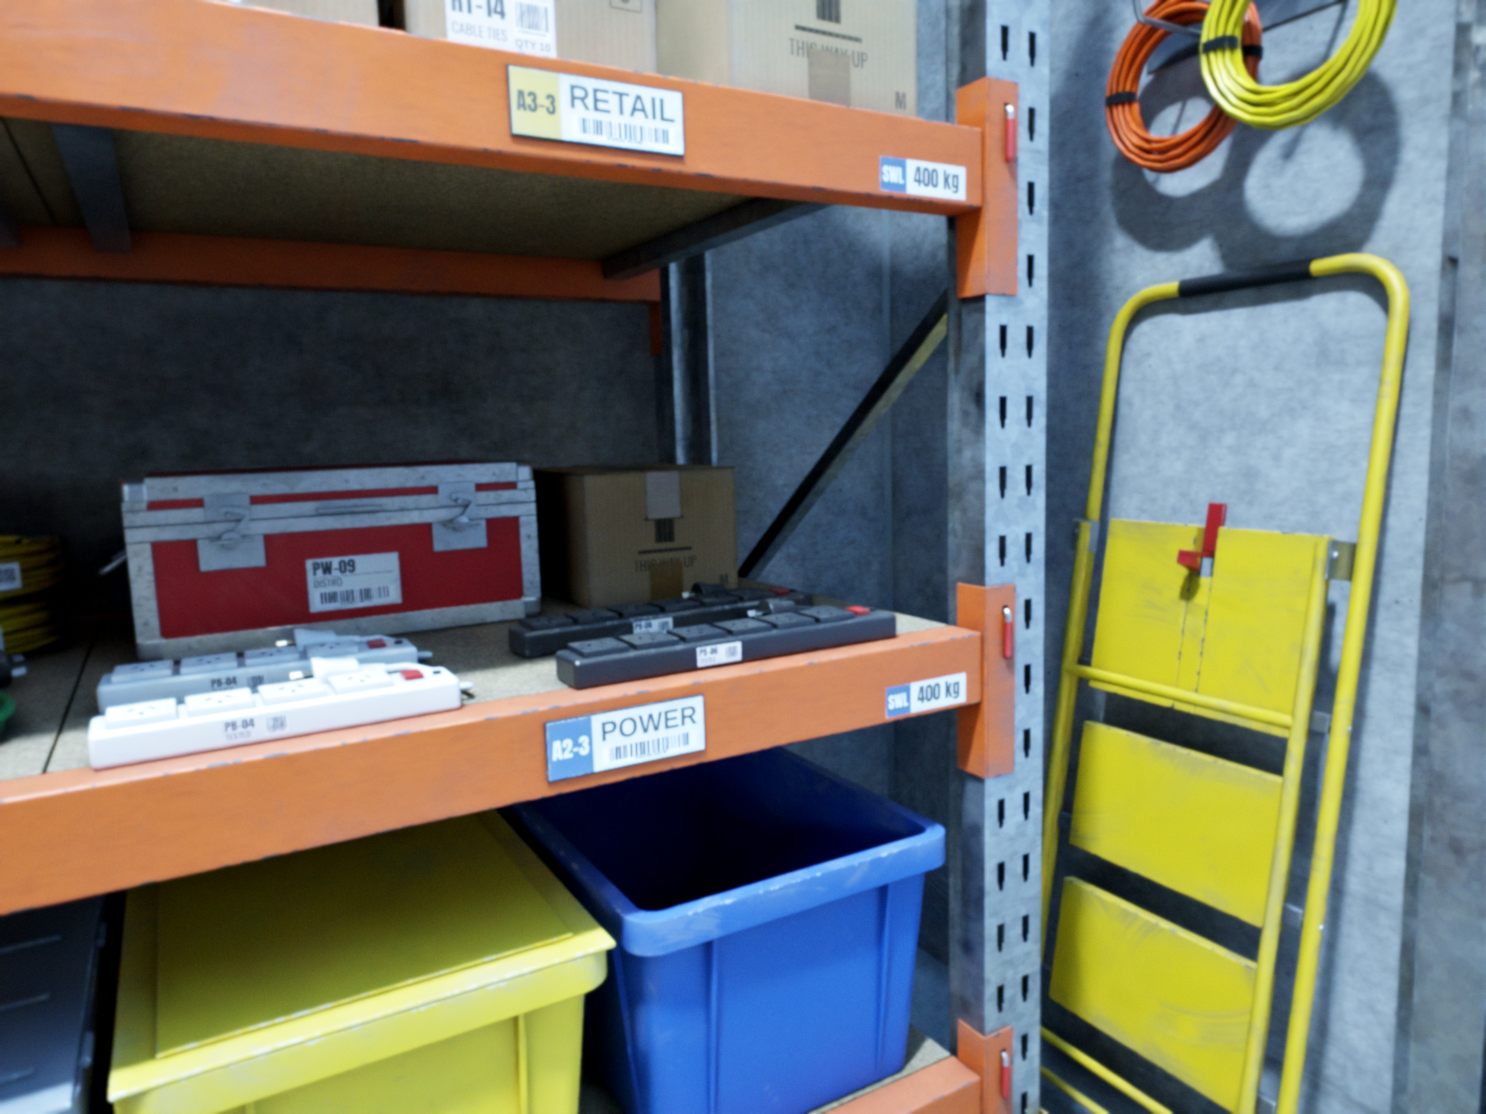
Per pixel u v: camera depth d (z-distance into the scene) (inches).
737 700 37.18
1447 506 45.68
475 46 30.17
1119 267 63.04
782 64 36.56
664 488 52.25
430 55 29.55
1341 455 52.16
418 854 44.11
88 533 56.60
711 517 53.76
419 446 65.35
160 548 41.20
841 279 80.84
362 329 62.89
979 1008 45.85
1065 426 67.97
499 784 32.81
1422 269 48.05
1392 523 50.28
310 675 34.51
